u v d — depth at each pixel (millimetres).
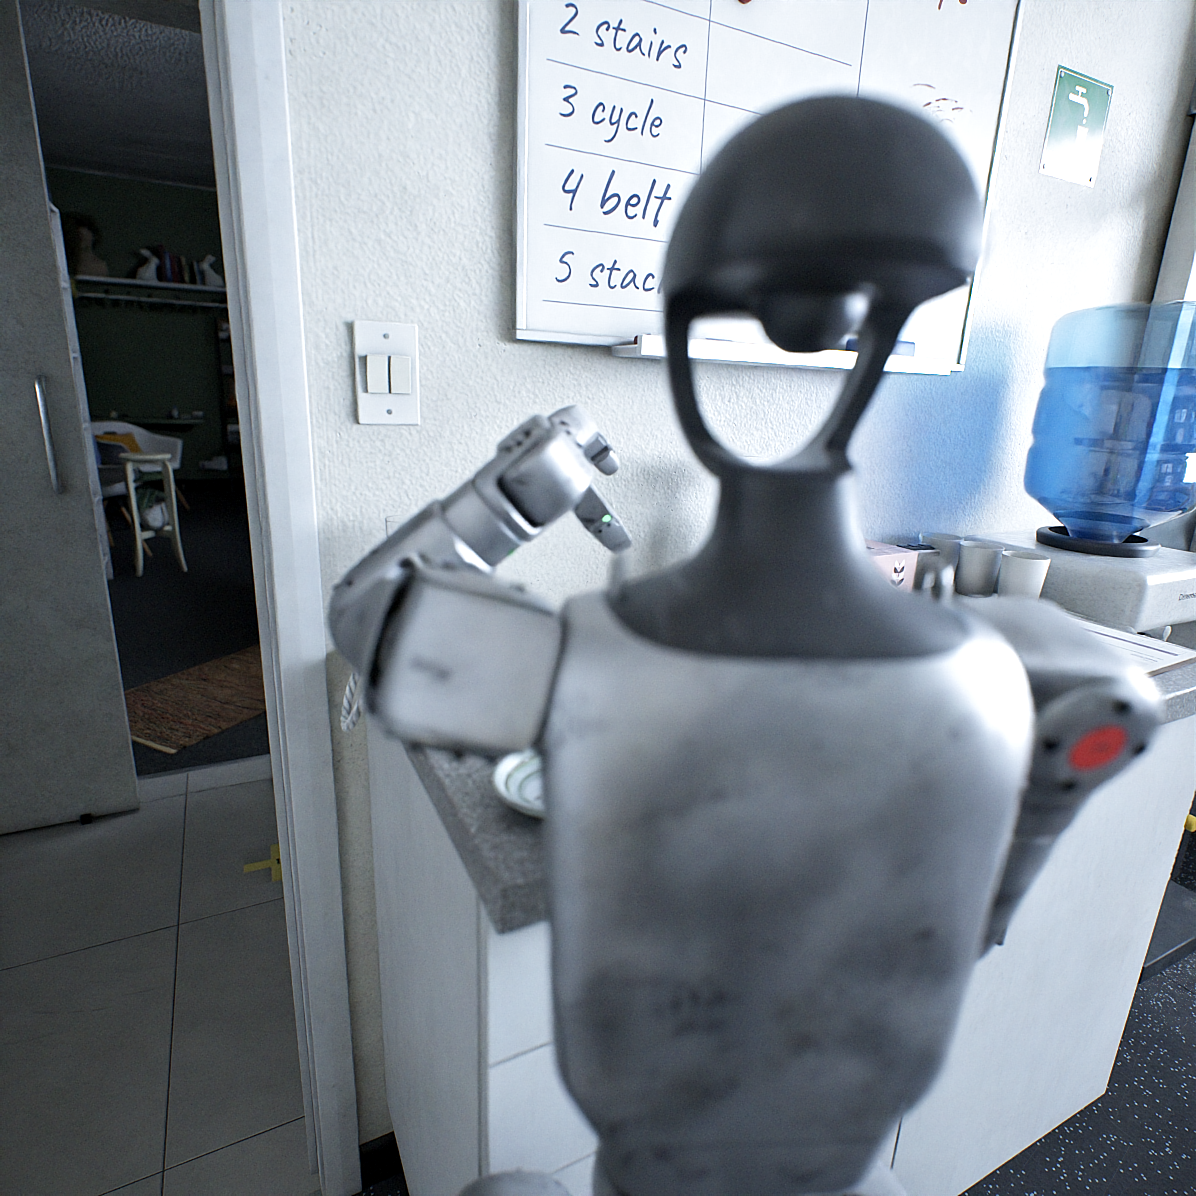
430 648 305
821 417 1165
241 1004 1452
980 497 1399
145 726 2547
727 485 305
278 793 963
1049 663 310
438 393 880
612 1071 317
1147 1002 1554
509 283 885
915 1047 327
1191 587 1158
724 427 1084
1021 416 1392
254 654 3241
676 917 290
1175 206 1409
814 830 281
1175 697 852
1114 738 321
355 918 1016
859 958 304
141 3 1697
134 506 4311
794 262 234
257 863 1869
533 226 867
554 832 294
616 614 296
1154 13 1272
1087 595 1163
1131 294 1450
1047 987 970
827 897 291
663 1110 326
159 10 1727
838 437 339
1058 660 312
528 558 993
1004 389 1350
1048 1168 1207
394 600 389
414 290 837
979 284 1249
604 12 841
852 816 281
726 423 1084
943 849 291
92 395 6905
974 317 1265
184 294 7028
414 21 768
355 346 819
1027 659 309
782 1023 313
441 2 775
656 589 304
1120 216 1372
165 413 7211
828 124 230
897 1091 335
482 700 296
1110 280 1408
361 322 815
